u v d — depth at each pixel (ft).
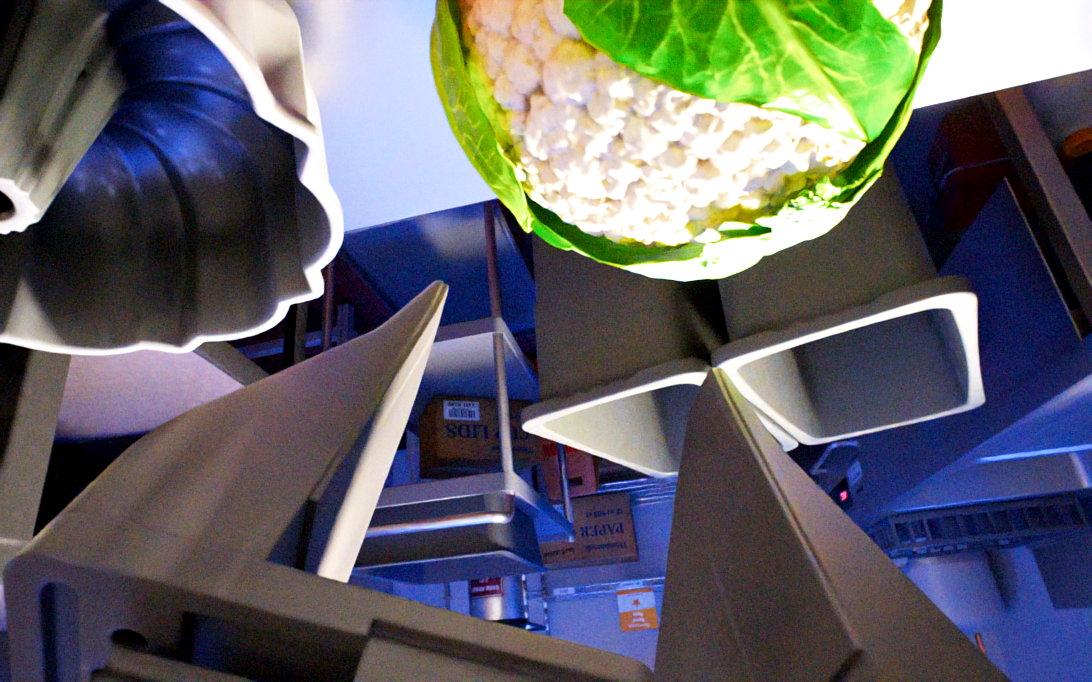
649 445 4.080
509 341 4.876
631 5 0.535
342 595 0.194
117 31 0.858
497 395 4.512
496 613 5.698
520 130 0.696
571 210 0.753
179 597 0.182
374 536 4.151
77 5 0.811
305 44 0.967
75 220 1.157
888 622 0.261
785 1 0.516
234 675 0.187
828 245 2.434
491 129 0.694
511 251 5.941
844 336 3.781
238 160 1.115
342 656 0.200
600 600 10.143
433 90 1.067
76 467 4.668
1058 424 3.581
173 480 0.212
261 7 0.762
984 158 4.286
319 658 0.201
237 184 1.146
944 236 6.006
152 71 0.933
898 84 0.587
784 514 0.313
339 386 0.287
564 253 3.189
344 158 1.194
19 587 0.184
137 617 0.187
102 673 0.176
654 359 2.729
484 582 5.816
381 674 0.181
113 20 0.847
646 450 4.027
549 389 3.002
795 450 10.291
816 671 0.263
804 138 0.640
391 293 6.445
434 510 4.467
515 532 4.805
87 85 0.830
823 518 0.315
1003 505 6.083
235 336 1.113
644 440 4.046
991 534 6.023
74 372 3.622
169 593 0.182
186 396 4.060
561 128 0.657
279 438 0.246
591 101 0.618
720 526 0.370
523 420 2.962
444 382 5.657
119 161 1.112
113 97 0.890
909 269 2.264
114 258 1.168
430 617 0.197
